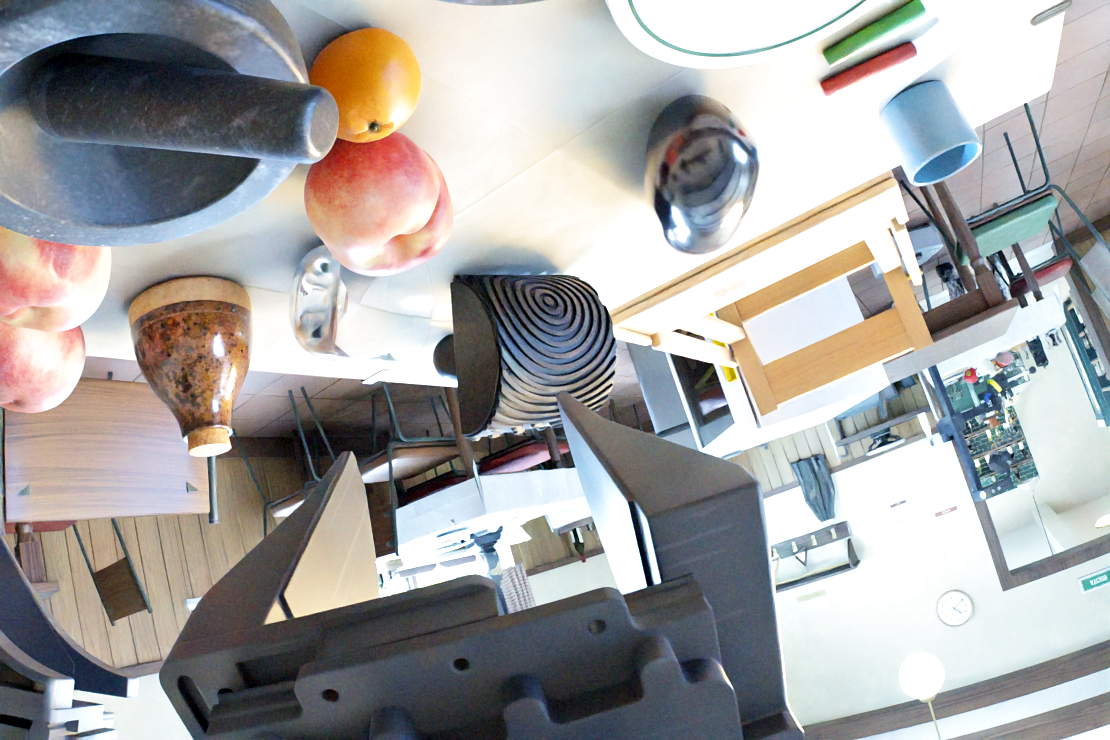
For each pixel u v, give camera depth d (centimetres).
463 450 286.3
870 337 124.7
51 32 17.0
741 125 45.0
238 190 28.0
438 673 9.4
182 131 20.5
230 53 20.9
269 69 22.3
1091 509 913.3
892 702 519.0
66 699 22.2
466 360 62.1
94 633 234.1
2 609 28.5
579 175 53.3
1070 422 1002.7
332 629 10.4
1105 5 177.7
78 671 28.8
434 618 10.2
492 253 61.6
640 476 12.8
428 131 42.4
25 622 28.7
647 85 44.6
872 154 64.5
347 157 36.4
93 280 33.5
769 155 59.1
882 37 43.4
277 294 55.7
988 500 1065.8
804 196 69.9
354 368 77.6
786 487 583.0
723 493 11.5
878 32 43.1
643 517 11.6
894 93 54.0
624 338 100.1
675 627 9.8
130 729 229.1
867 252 124.4
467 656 9.4
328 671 9.2
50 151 24.4
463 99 40.5
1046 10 46.1
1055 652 455.3
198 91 20.0
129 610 215.0
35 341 38.9
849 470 557.8
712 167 44.1
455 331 63.2
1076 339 872.5
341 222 36.5
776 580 582.3
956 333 211.4
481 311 59.5
